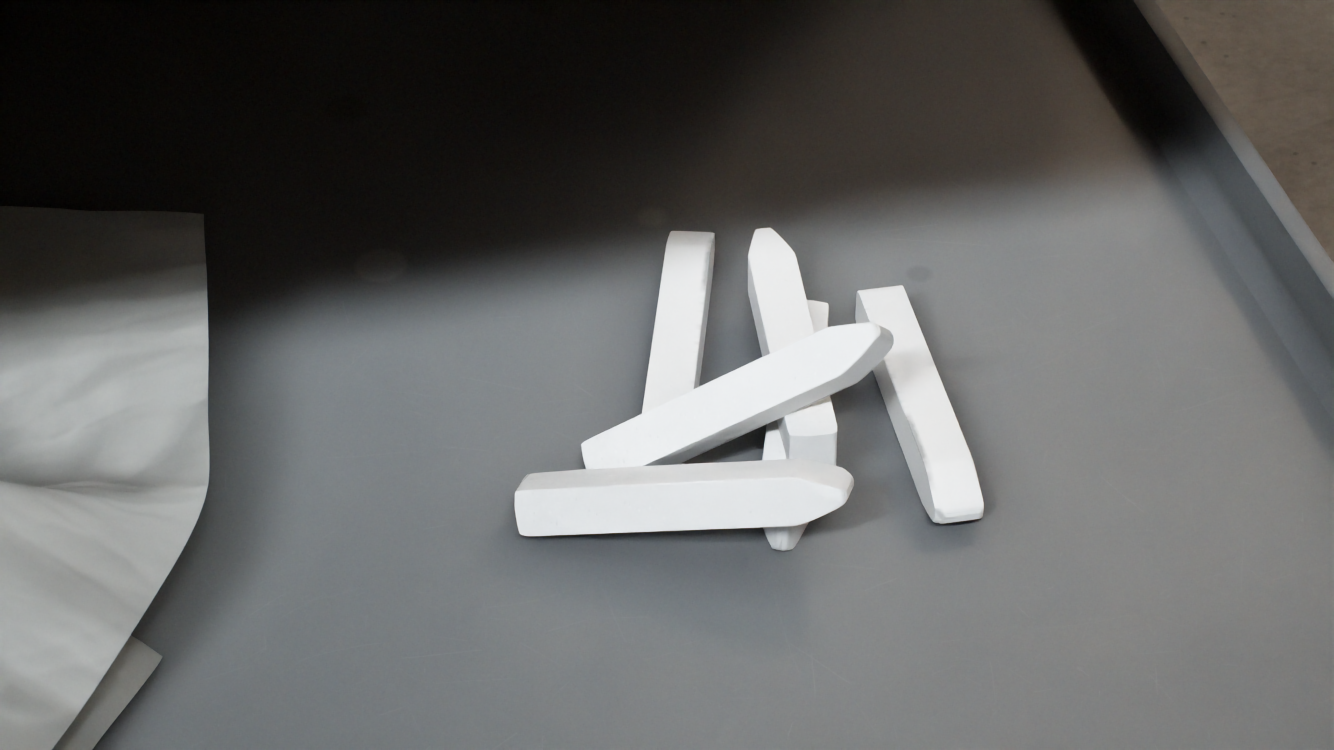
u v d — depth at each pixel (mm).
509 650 602
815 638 604
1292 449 648
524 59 775
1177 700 588
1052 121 749
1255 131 994
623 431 628
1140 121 748
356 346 681
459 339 682
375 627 608
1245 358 673
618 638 604
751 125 749
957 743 580
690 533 629
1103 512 632
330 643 604
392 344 681
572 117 753
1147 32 749
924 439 634
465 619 609
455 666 599
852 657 599
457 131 749
